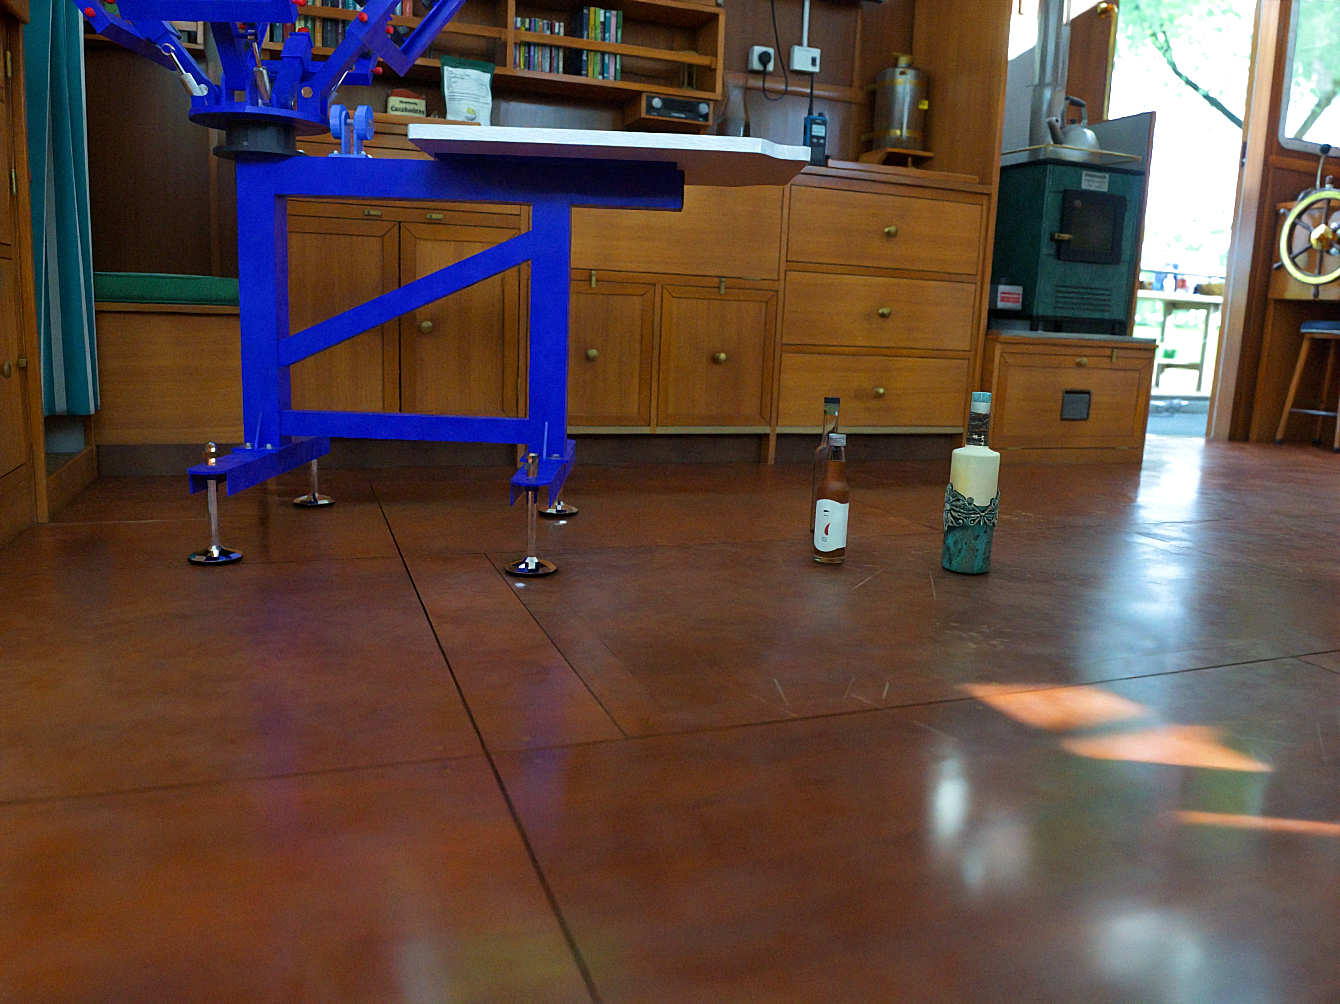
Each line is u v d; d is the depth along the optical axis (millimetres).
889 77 3033
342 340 1656
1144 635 1314
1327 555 1863
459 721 953
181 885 659
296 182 1592
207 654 1099
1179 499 2454
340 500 2003
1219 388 4029
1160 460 3232
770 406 2733
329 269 2277
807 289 2705
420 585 1415
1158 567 1710
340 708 970
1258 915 672
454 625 1243
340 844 723
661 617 1313
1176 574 1664
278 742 887
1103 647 1257
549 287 1632
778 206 2630
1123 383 3085
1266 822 806
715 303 2624
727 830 770
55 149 1865
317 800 786
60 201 1882
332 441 2396
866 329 2792
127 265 2524
